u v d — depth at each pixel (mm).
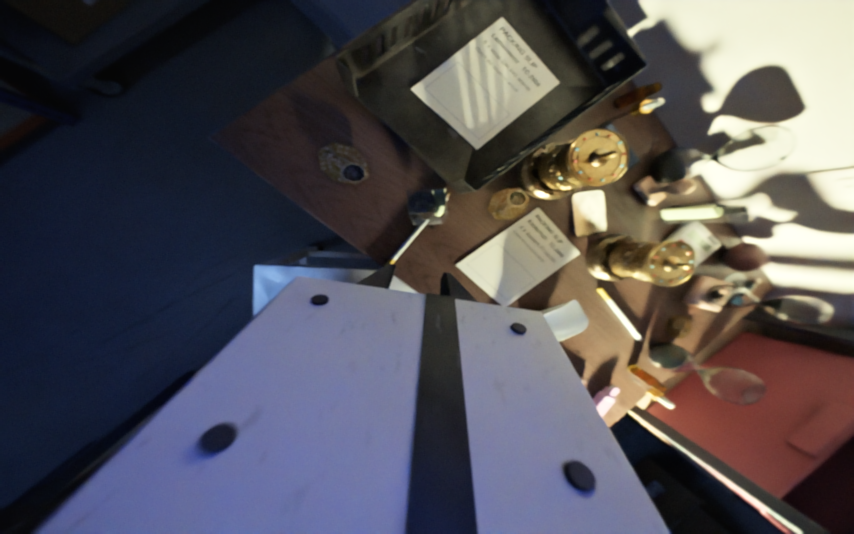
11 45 706
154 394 1079
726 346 705
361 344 81
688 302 542
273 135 352
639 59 372
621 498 55
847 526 689
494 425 65
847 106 316
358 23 805
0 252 898
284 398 62
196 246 1011
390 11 676
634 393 577
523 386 77
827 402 520
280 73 962
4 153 854
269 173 360
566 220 464
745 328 720
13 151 857
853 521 690
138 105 899
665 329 560
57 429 1032
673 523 1461
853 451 772
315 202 378
